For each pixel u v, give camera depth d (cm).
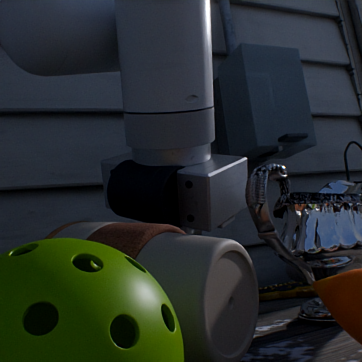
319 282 21.7
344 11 76.0
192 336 16.8
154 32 27.9
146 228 20.9
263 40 67.7
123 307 9.8
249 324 20.6
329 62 72.2
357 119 73.0
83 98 54.3
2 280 9.7
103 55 32.6
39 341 8.6
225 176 30.7
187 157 31.2
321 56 71.5
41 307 14.8
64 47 29.0
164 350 10.2
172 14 27.6
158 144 30.3
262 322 31.4
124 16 28.6
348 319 17.3
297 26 71.8
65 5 28.2
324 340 23.5
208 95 31.0
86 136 53.9
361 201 27.3
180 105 29.5
